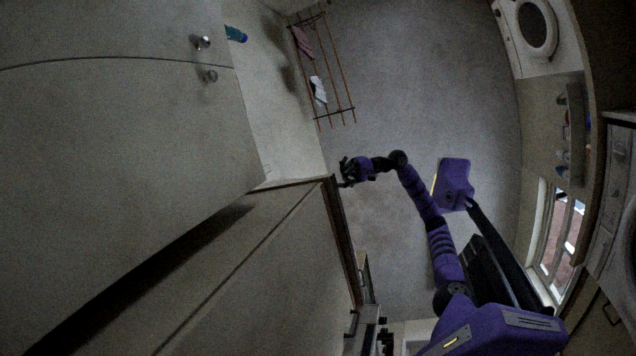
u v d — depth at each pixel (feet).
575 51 0.888
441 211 3.228
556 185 3.162
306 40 5.265
